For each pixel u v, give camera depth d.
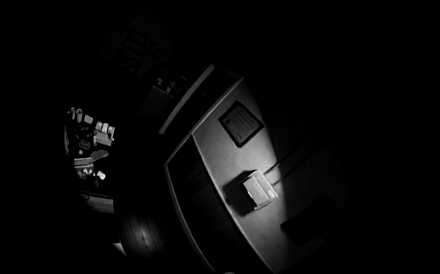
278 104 0.991
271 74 1.125
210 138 1.375
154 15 1.981
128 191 0.995
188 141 1.603
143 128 2.094
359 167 0.377
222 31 2.285
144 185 1.278
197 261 0.764
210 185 1.155
